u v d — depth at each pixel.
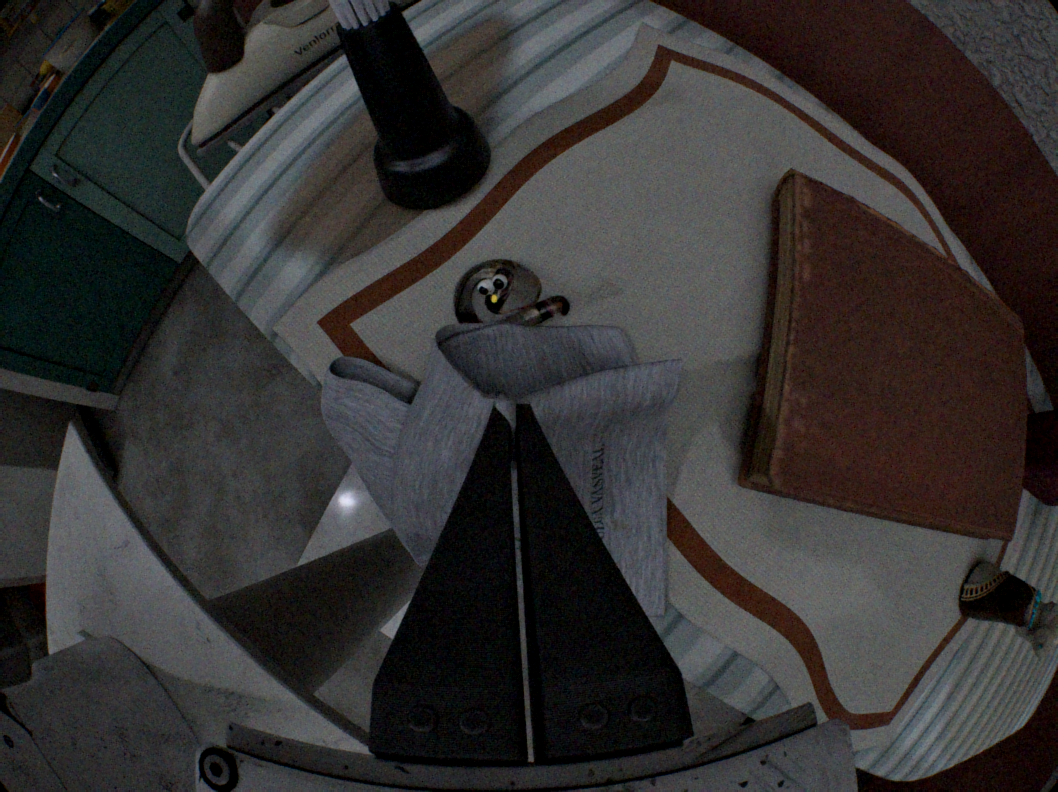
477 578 0.076
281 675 0.185
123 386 1.124
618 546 0.185
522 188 0.211
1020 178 0.122
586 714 0.054
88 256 0.725
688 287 0.201
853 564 0.179
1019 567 0.164
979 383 0.155
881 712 0.161
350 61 0.130
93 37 0.318
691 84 0.218
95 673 0.138
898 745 0.154
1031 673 0.136
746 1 0.201
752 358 0.196
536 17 0.232
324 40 0.234
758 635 0.178
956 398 0.154
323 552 1.021
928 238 0.201
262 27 0.197
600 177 0.211
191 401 1.105
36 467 0.675
